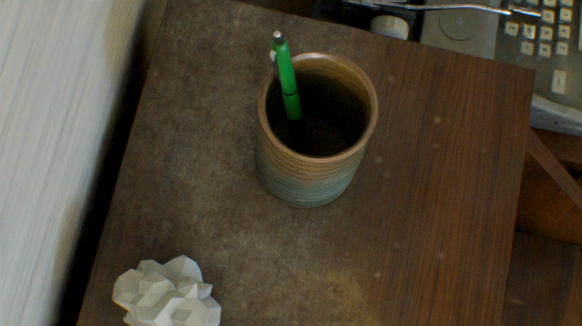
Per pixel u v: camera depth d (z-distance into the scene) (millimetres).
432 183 737
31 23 494
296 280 709
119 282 666
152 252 709
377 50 768
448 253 722
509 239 728
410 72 764
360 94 664
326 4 1049
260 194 727
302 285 708
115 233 711
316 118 743
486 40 1041
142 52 826
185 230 715
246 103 748
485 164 745
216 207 722
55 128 590
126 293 662
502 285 717
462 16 1043
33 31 500
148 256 707
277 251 714
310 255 715
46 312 678
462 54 771
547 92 1079
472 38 1039
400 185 735
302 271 711
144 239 711
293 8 1125
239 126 742
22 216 559
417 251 721
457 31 1037
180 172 728
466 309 710
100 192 779
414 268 717
